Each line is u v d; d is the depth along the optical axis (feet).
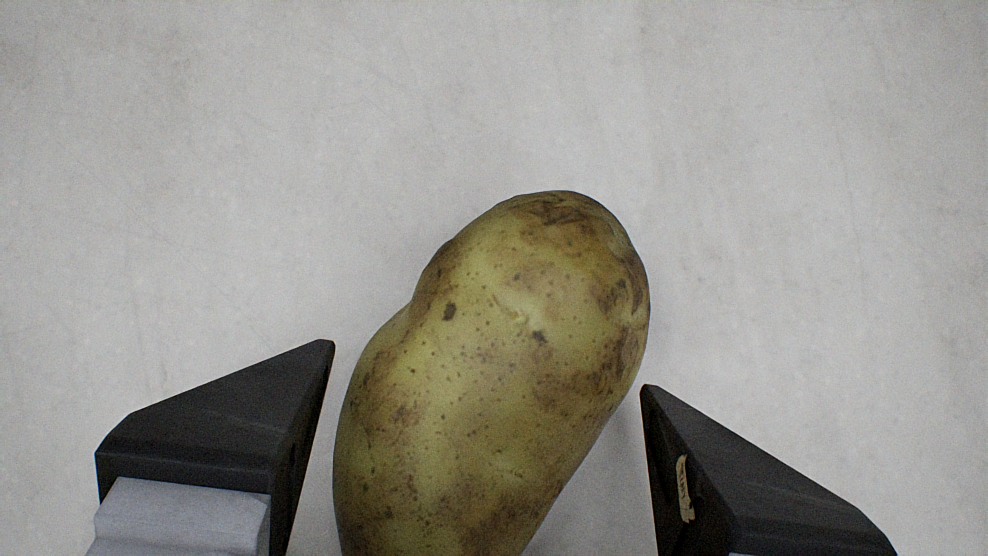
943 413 0.655
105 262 0.686
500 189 0.697
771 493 0.426
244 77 0.720
